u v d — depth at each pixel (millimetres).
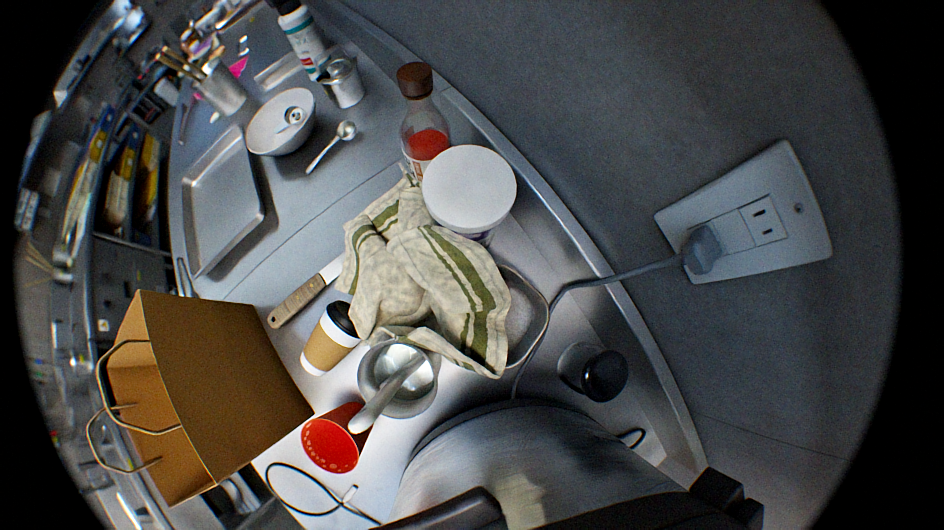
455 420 280
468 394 320
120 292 573
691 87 80
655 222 166
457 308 248
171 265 1092
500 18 157
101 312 406
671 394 221
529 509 102
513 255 359
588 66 132
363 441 245
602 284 242
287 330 334
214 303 251
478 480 147
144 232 1047
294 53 420
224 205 378
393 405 238
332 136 404
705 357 165
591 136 176
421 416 313
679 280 168
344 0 367
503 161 223
